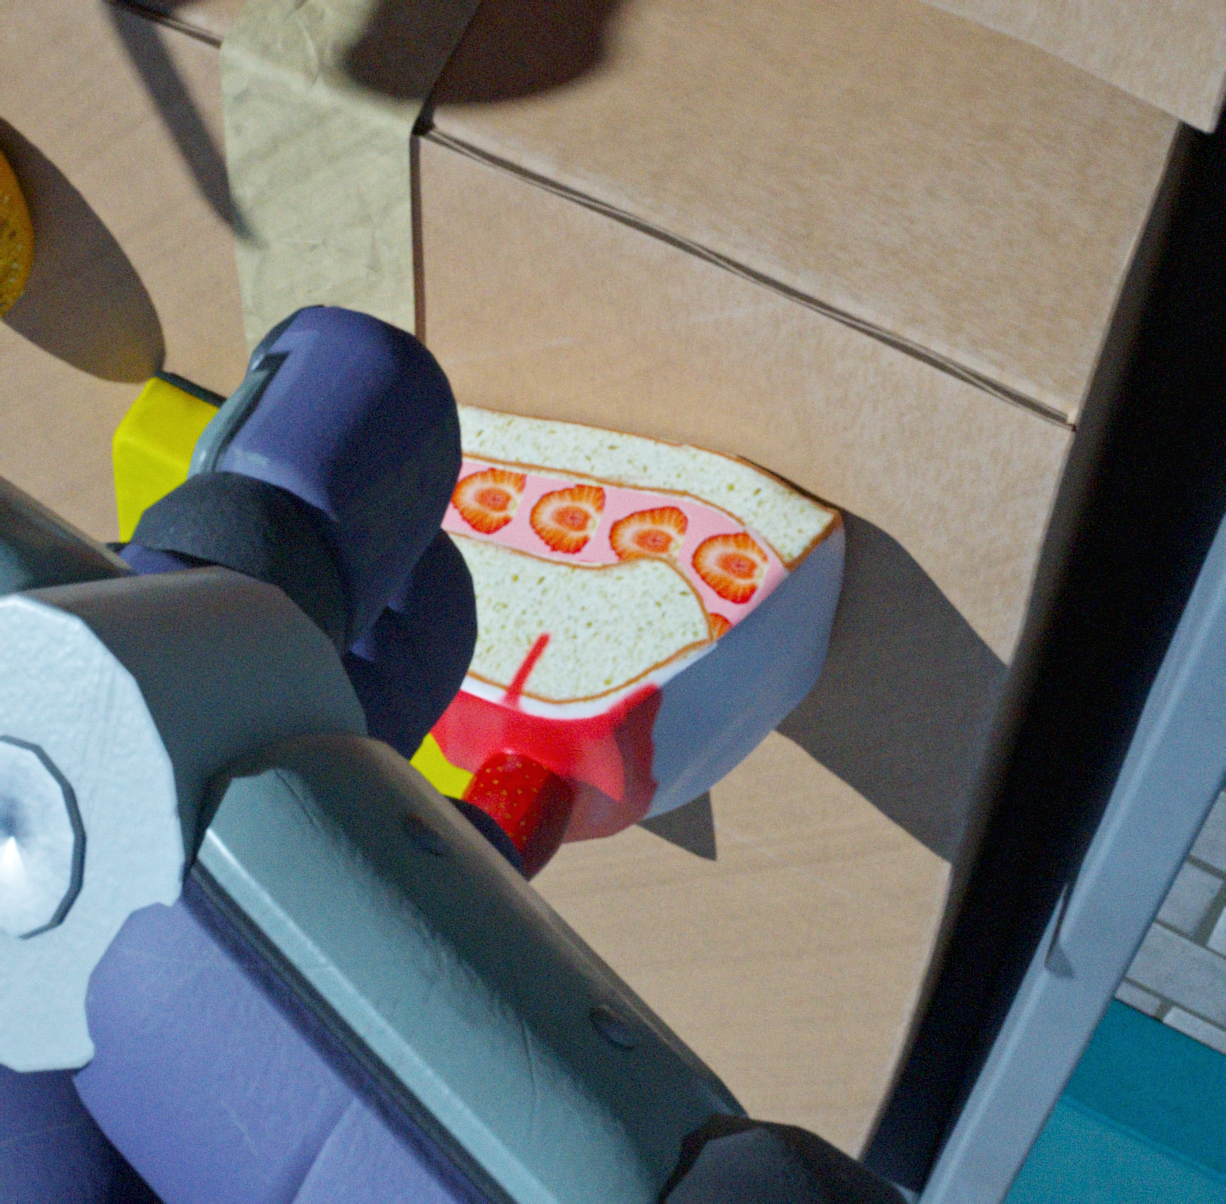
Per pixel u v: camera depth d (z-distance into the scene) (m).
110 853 0.097
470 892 0.100
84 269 0.616
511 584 0.548
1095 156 0.529
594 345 0.547
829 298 0.512
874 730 0.607
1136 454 0.974
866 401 0.521
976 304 0.512
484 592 0.549
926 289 0.513
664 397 0.549
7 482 0.113
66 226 0.606
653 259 0.519
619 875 0.720
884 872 0.653
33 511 0.110
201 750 0.098
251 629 0.107
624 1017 0.100
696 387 0.541
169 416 0.621
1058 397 0.503
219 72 0.537
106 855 0.097
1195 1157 2.131
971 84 0.534
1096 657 0.960
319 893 0.095
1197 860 1.986
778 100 0.529
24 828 0.098
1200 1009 2.147
